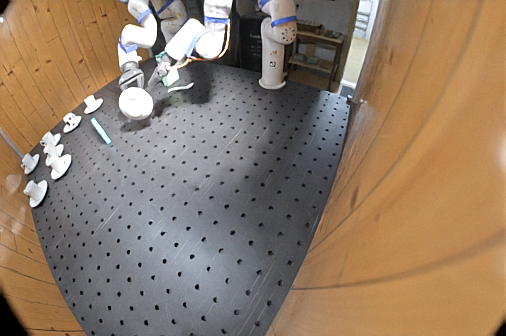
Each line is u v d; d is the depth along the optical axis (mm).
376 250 93
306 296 188
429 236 52
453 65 60
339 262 149
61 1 438
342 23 2015
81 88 826
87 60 786
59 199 432
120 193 472
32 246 262
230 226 429
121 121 700
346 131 646
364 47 4197
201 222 433
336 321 86
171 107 746
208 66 1010
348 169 337
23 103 481
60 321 161
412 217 71
